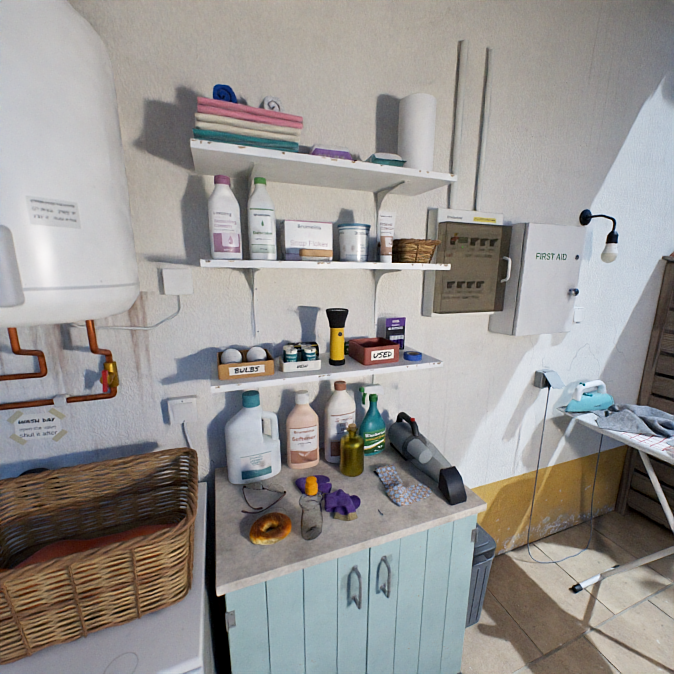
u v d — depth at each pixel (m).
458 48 1.172
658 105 1.588
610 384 1.904
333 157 0.940
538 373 1.631
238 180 1.005
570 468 1.928
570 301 1.422
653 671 1.317
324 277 1.163
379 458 1.228
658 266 1.842
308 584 0.836
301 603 0.840
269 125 0.810
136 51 0.860
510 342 1.551
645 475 2.030
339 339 1.043
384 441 1.268
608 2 1.364
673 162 1.711
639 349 1.937
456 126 1.203
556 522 1.989
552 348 1.664
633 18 1.427
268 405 1.184
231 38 0.928
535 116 1.347
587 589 1.653
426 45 1.129
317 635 0.881
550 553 1.861
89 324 0.826
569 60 1.352
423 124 0.997
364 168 0.894
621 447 2.081
